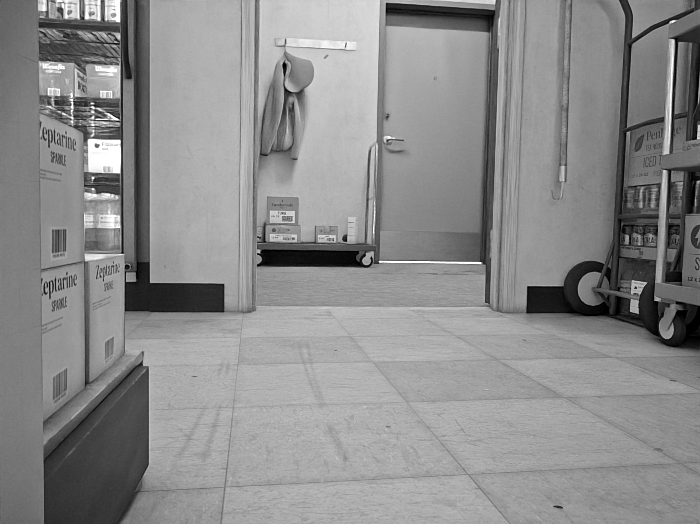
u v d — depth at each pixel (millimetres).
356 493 691
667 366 1369
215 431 885
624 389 1165
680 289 1522
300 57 4509
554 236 2168
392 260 4854
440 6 4614
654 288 1662
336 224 4625
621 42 2152
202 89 1984
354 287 2915
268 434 877
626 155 2182
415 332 1733
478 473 754
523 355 1453
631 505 676
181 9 1959
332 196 4607
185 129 1985
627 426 946
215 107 1992
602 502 682
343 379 1194
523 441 870
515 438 882
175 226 2002
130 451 634
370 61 4575
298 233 4195
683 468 784
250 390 1103
